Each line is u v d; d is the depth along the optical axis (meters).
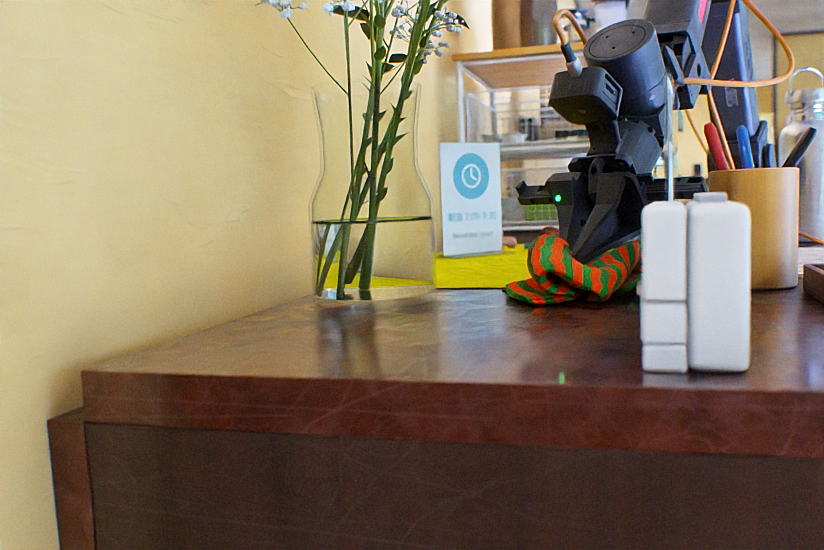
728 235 0.314
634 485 0.312
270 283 0.647
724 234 0.314
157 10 0.491
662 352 0.328
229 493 0.366
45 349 0.392
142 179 0.474
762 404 0.294
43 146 0.392
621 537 0.316
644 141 0.627
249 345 0.433
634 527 0.314
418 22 0.539
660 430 0.306
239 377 0.357
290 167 0.689
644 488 0.311
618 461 0.312
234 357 0.400
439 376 0.339
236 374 0.359
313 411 0.348
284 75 0.679
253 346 0.429
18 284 0.375
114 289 0.447
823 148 1.012
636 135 0.627
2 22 0.366
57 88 0.402
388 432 0.339
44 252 0.392
